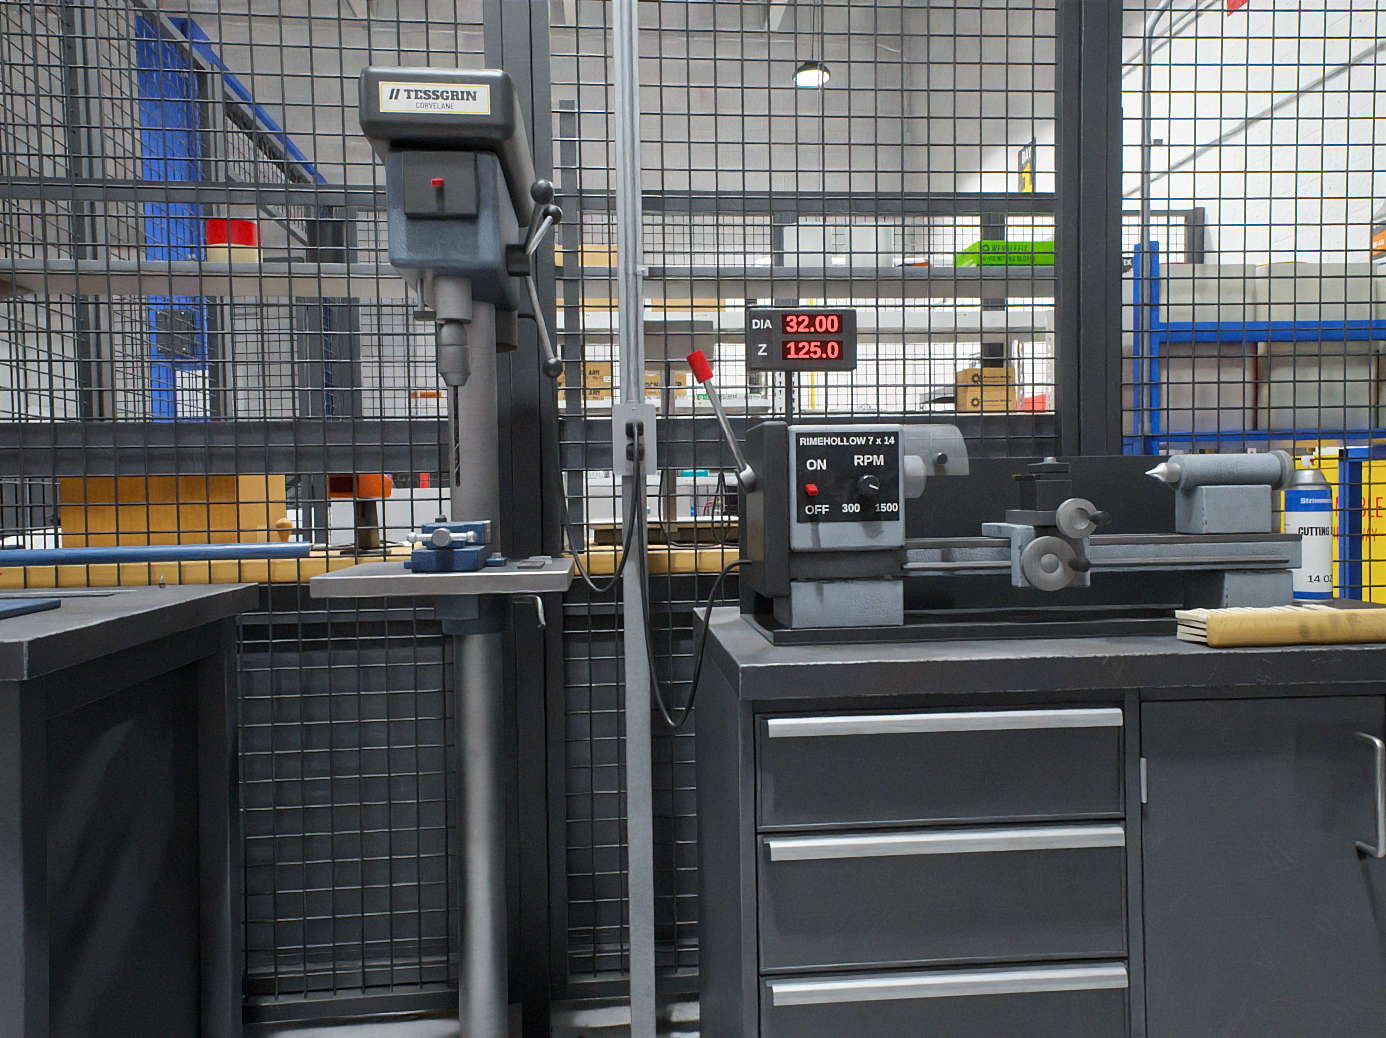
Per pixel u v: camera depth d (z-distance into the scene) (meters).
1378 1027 1.159
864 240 1.985
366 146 9.118
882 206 1.901
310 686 1.851
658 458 1.863
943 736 1.108
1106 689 1.123
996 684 1.091
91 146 2.412
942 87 8.676
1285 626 1.140
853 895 1.102
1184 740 1.132
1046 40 6.690
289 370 9.098
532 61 1.738
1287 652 1.119
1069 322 1.834
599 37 9.257
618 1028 1.847
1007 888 1.118
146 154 5.491
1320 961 1.152
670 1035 1.821
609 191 1.767
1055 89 1.848
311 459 1.807
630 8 1.564
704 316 4.270
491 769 1.441
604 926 1.799
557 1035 1.828
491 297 1.399
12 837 0.984
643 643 1.602
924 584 1.508
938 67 8.772
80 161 2.379
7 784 0.983
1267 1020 1.147
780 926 1.096
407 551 2.063
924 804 1.107
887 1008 1.108
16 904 0.986
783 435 1.276
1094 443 1.833
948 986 1.092
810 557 1.323
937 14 8.788
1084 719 1.099
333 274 1.843
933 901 1.110
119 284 1.914
